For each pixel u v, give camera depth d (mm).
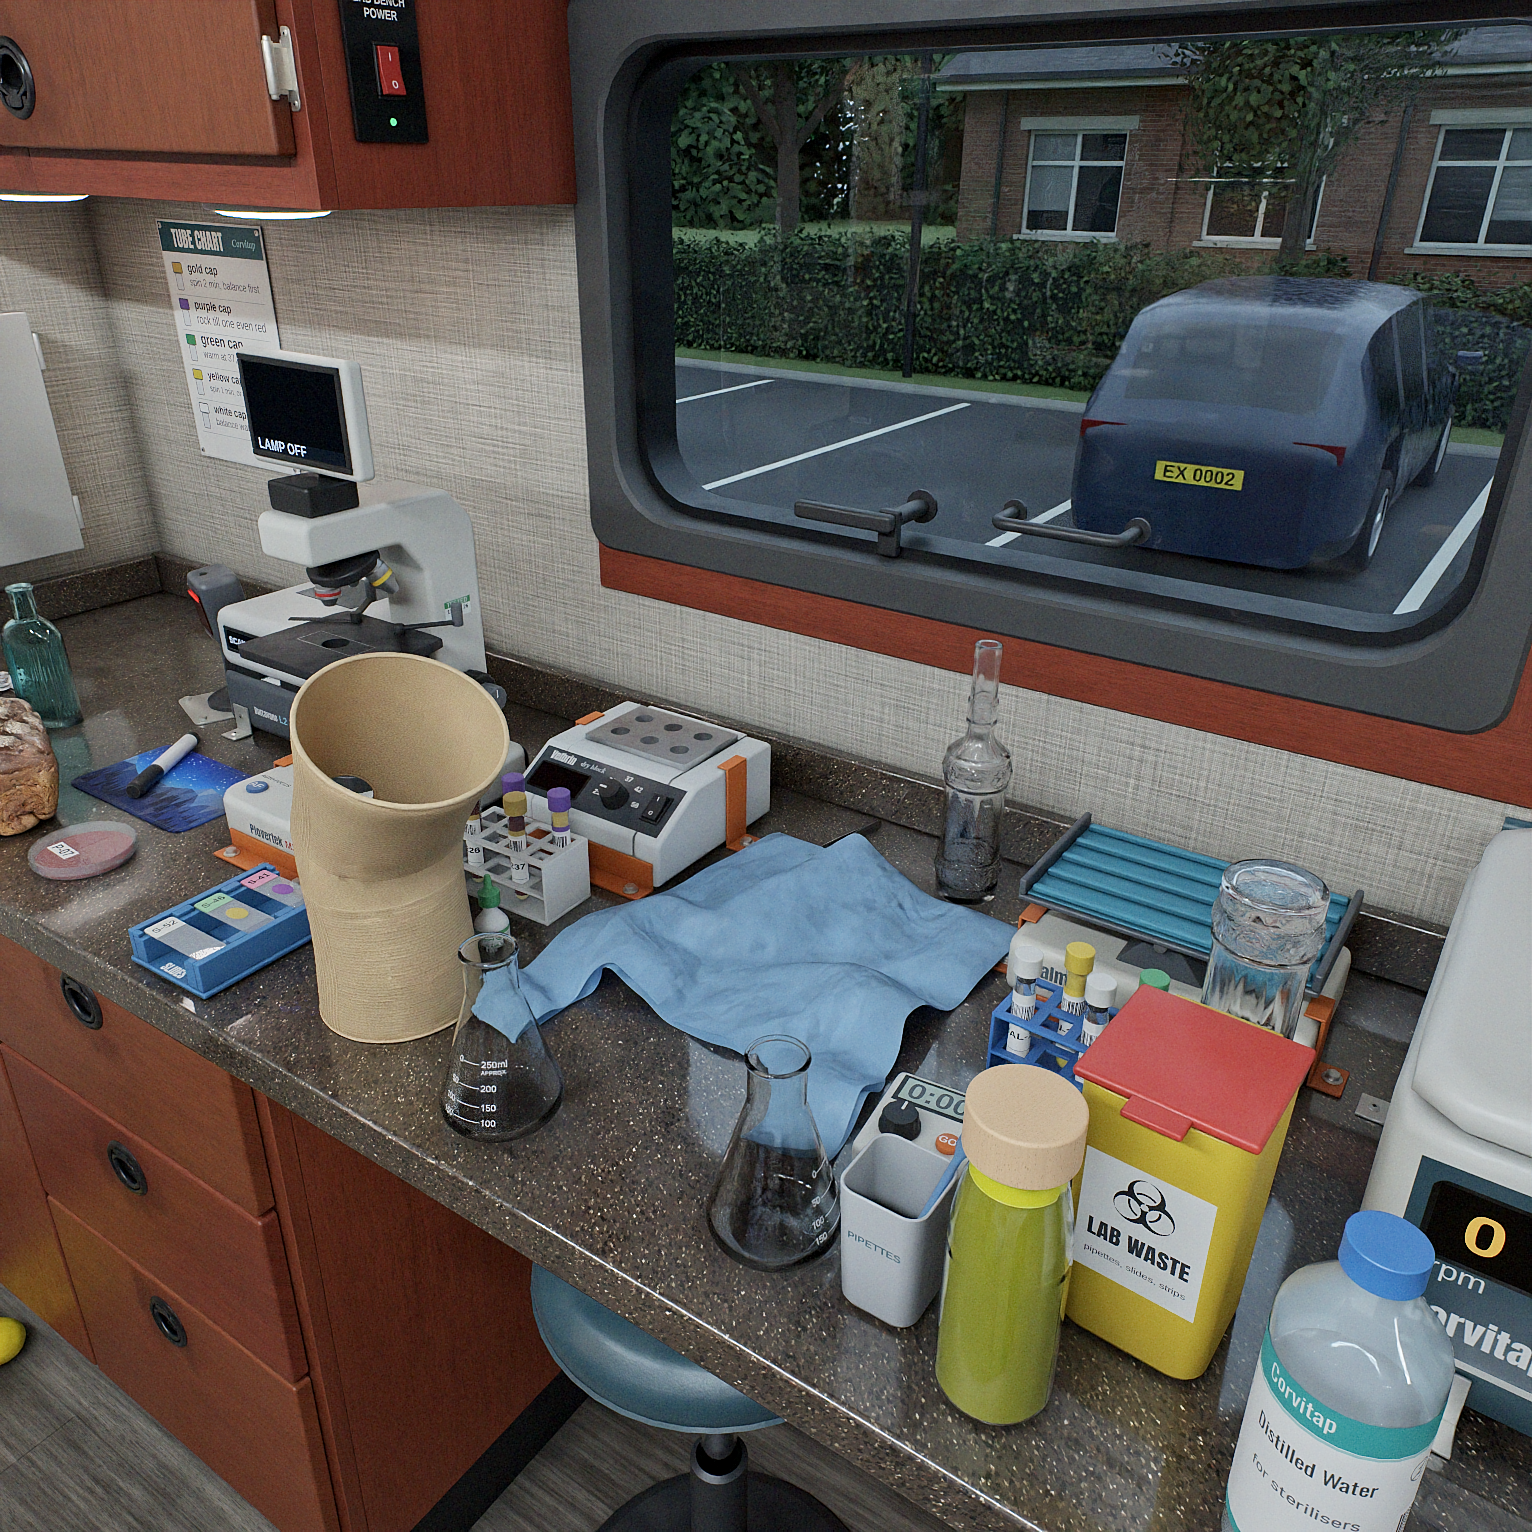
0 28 1132
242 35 965
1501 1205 622
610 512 1363
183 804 1300
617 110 1205
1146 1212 666
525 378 1376
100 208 1701
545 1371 1585
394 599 1254
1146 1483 649
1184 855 1027
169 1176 1225
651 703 1417
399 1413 1359
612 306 1271
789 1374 703
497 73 1124
